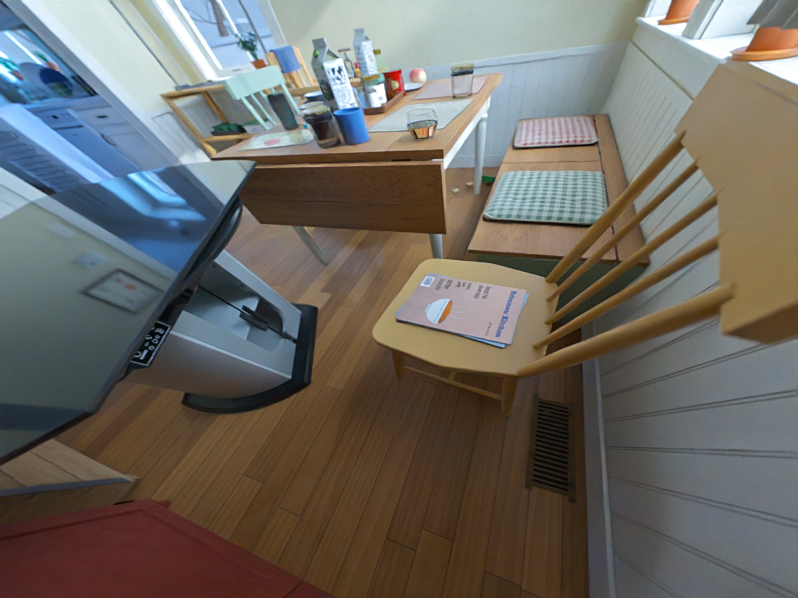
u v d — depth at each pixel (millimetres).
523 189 943
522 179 1006
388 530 708
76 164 2054
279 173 887
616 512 583
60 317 413
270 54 1513
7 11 1779
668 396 511
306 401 989
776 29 465
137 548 571
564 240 785
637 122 1013
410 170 748
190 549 615
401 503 744
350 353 1109
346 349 1125
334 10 1562
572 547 643
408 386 977
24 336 393
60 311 424
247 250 1778
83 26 1632
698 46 647
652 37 1026
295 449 879
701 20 688
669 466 469
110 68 1769
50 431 280
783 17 338
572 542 648
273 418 961
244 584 555
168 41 1946
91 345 361
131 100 1883
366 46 1278
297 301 1370
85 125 2186
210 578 545
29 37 2174
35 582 433
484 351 570
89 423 1045
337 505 760
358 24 1591
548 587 605
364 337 1156
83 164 2109
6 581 422
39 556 484
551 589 602
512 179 1006
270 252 1724
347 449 858
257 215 1140
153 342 513
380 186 827
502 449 801
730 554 339
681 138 351
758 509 320
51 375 333
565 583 605
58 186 2078
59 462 830
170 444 945
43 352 364
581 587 598
